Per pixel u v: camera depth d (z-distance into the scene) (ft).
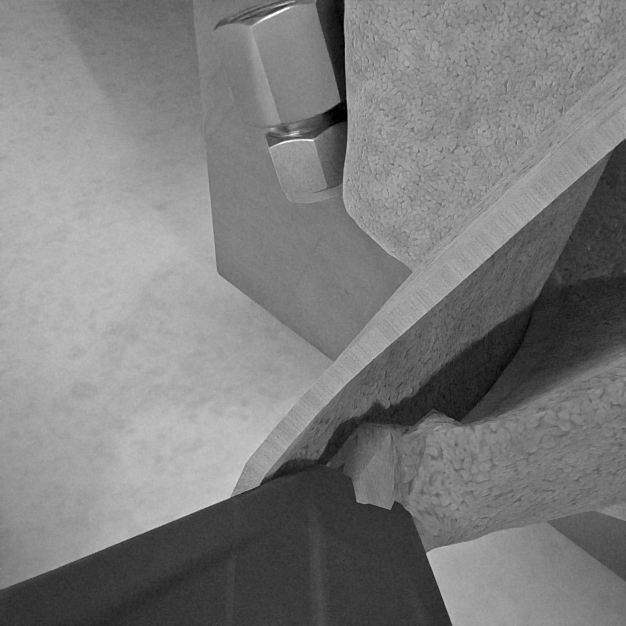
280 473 0.235
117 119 1.384
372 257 0.716
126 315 1.017
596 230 0.446
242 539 0.170
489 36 0.468
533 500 0.257
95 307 1.027
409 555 0.213
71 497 0.814
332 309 0.815
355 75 0.535
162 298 1.043
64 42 1.606
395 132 0.529
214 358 0.965
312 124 0.589
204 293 1.053
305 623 0.166
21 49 1.577
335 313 0.815
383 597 0.190
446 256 0.205
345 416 0.267
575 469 0.252
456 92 0.496
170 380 0.937
